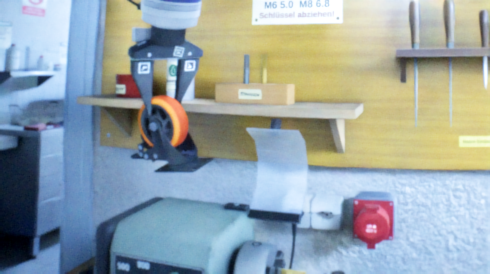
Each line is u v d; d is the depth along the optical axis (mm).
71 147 939
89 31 968
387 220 706
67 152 940
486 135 751
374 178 803
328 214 785
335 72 823
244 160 837
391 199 757
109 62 932
